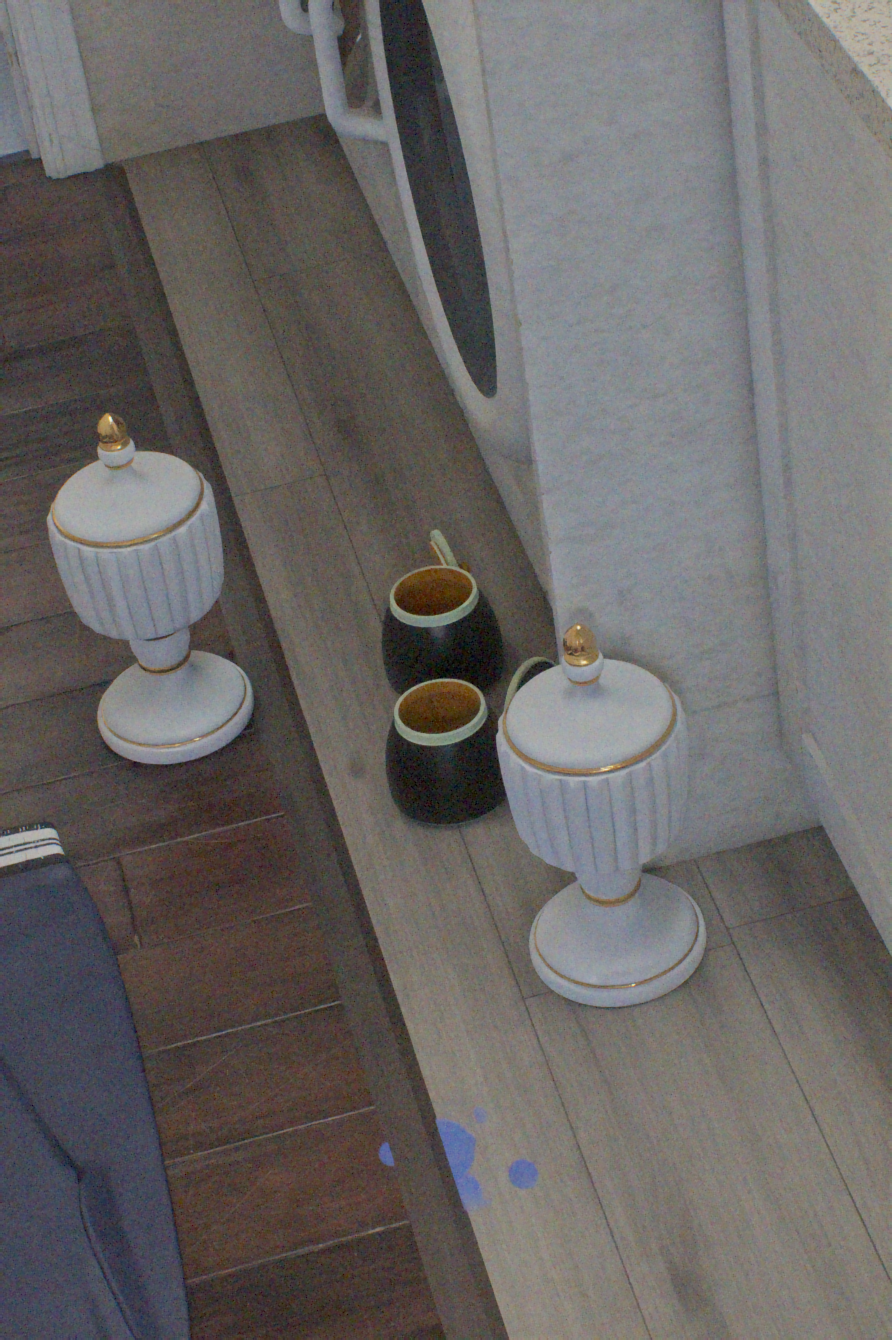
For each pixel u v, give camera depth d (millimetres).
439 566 2905
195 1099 2539
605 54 2230
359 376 3354
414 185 2861
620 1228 2373
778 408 2350
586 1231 2375
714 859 2683
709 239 2337
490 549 3077
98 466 2813
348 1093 2522
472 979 2606
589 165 2278
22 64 3705
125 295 3551
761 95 2195
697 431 2433
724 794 2652
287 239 3602
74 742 2925
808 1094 2455
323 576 3079
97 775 2882
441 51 2447
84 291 3571
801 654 2491
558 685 2476
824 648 2418
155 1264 2399
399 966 2630
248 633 3015
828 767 2502
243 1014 2609
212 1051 2580
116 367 3433
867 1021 2509
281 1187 2451
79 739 2927
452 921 2665
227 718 2888
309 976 2635
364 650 2977
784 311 2285
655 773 2431
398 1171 2447
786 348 2306
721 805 2658
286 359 3400
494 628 2886
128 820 2826
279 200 3676
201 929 2699
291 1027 2590
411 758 2727
